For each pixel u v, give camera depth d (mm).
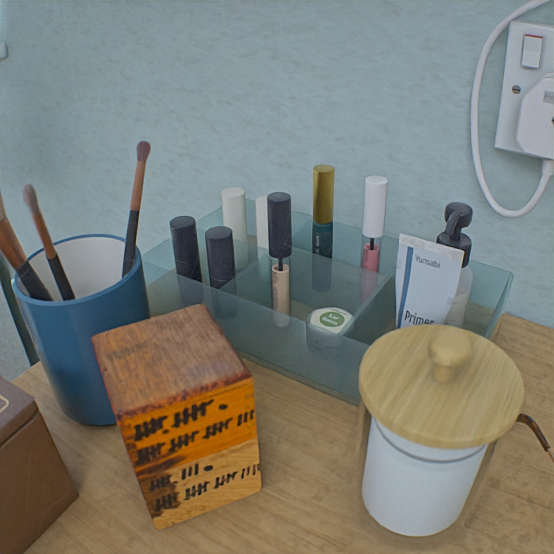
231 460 251
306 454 298
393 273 471
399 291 311
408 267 300
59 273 246
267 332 394
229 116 487
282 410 328
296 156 468
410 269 300
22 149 726
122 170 615
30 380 350
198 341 244
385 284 445
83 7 520
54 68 597
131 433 212
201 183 551
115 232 684
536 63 286
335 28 387
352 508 266
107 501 269
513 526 248
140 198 277
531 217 373
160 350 239
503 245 398
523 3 302
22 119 690
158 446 224
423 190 415
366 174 438
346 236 481
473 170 383
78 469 287
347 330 352
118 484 279
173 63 492
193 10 448
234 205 426
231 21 433
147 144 263
